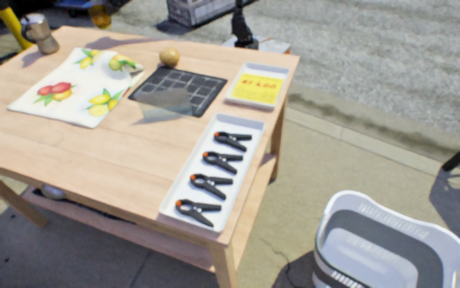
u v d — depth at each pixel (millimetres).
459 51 2342
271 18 2982
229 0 3031
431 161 1620
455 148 1671
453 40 2461
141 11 3339
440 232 973
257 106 895
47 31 1188
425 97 1990
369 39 2568
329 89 2121
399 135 1769
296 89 2146
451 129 1773
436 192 1485
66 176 768
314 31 2733
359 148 1721
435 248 1030
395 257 1190
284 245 1353
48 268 1352
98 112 933
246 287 1238
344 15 2921
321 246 1186
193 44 1208
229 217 655
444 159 1623
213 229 605
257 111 893
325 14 2964
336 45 2535
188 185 717
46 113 947
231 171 728
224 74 1042
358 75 2215
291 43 2608
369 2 3091
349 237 1281
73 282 1300
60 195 855
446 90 2025
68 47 1271
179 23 3006
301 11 3049
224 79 1014
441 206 1430
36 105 981
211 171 742
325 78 2216
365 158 1667
